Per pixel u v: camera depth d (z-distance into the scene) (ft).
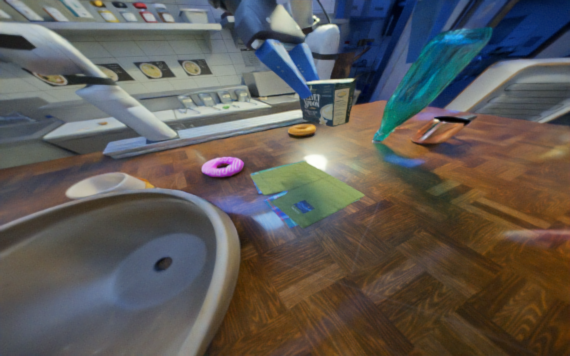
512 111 3.565
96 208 0.638
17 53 0.793
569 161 1.139
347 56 5.172
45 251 0.566
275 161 1.342
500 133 1.565
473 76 20.602
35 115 3.521
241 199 0.988
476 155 1.264
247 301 0.564
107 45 3.058
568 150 1.257
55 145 2.893
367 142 1.548
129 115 1.260
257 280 0.617
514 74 2.945
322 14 3.482
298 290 0.584
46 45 0.828
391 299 0.549
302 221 0.814
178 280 0.610
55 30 2.383
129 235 0.719
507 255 0.646
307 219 0.822
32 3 2.409
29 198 1.100
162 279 0.616
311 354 0.456
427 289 0.567
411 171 1.135
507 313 0.506
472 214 0.815
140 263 0.672
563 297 0.531
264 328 0.505
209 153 1.524
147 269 0.651
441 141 1.363
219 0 0.515
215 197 1.015
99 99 1.099
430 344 0.460
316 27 1.320
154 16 2.965
